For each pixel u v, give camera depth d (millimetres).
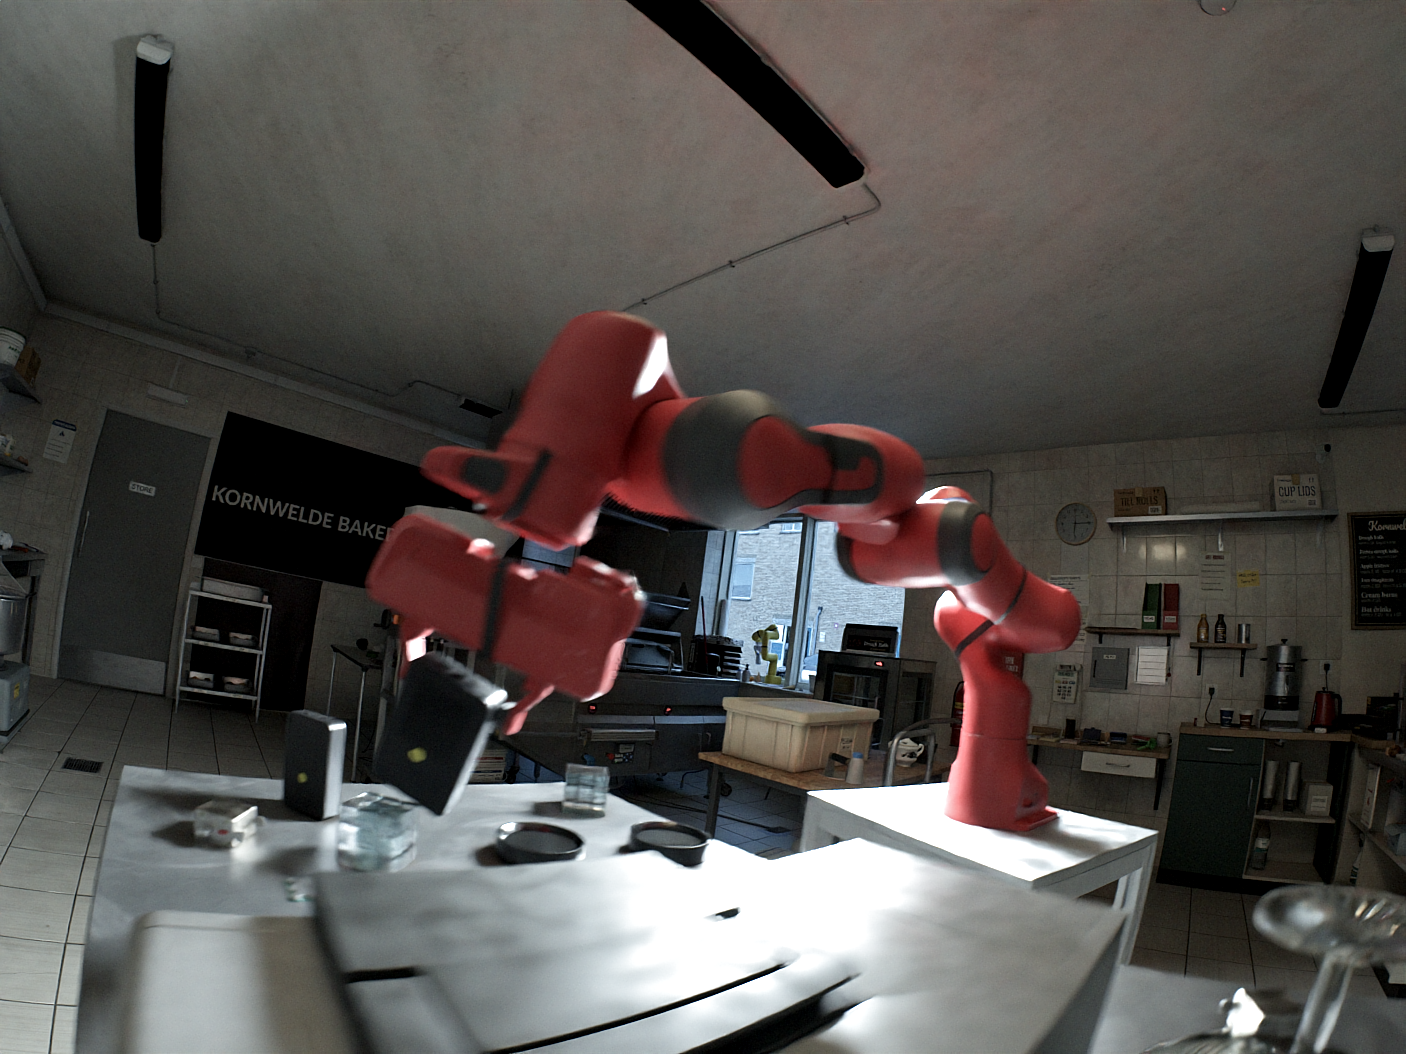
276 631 4244
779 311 2869
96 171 1722
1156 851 2876
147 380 3491
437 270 2766
